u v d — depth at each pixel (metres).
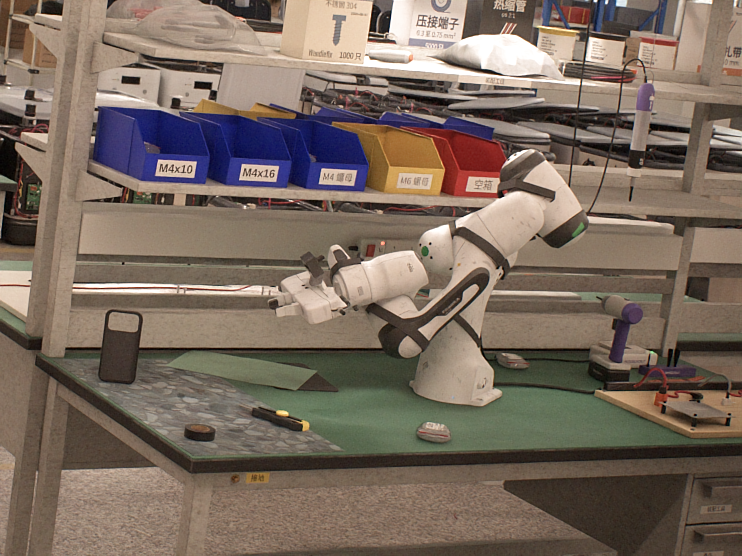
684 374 4.794
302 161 4.144
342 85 14.912
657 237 4.903
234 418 3.869
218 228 4.302
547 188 3.905
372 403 4.135
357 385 4.278
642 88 4.270
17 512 4.343
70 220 4.134
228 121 4.287
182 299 4.420
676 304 4.983
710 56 4.888
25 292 4.637
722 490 4.237
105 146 4.099
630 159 4.295
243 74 11.238
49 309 4.176
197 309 4.443
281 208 7.331
